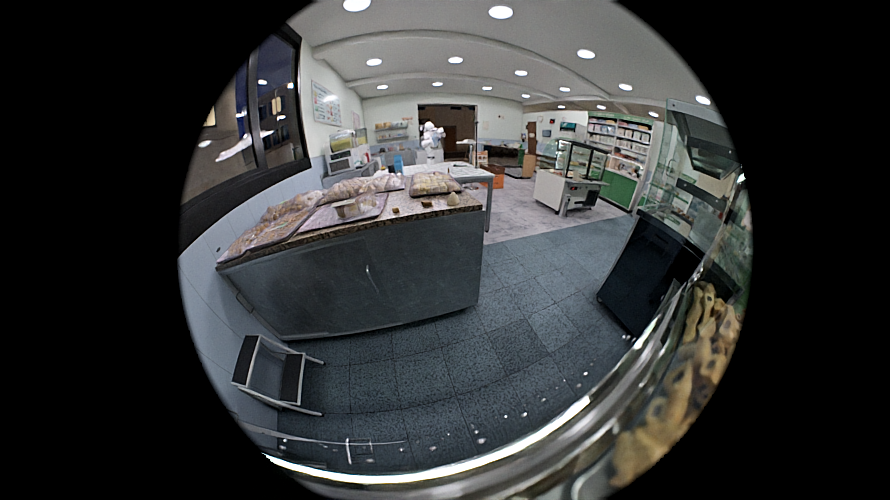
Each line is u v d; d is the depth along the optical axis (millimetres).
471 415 663
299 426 381
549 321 1141
